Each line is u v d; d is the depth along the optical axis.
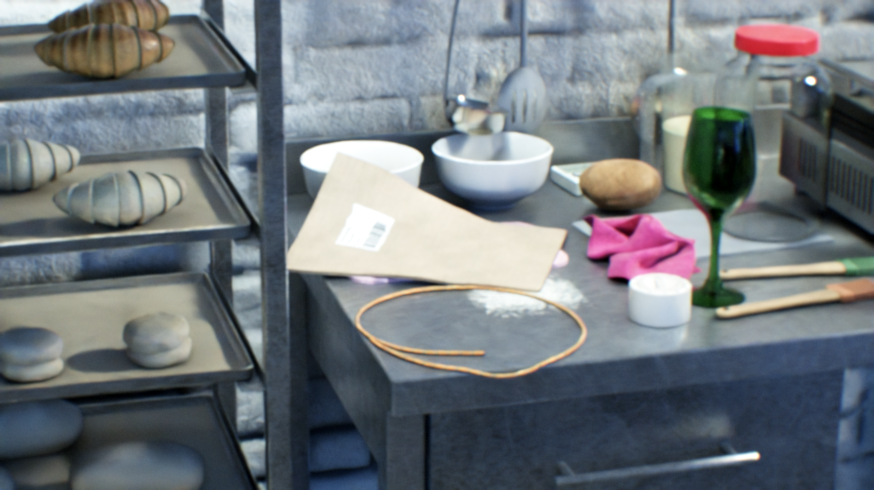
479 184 2.265
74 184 1.913
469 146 2.385
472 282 2.031
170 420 2.228
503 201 2.287
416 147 2.401
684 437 1.890
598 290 2.020
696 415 1.885
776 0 2.478
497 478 1.858
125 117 2.353
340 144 2.345
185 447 2.033
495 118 2.310
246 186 2.408
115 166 2.137
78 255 2.391
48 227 1.921
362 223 2.179
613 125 2.449
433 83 2.416
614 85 2.470
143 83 1.813
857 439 2.738
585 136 2.445
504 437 1.845
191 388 2.483
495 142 2.387
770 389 1.894
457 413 1.826
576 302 1.985
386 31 2.380
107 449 2.018
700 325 1.912
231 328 2.051
